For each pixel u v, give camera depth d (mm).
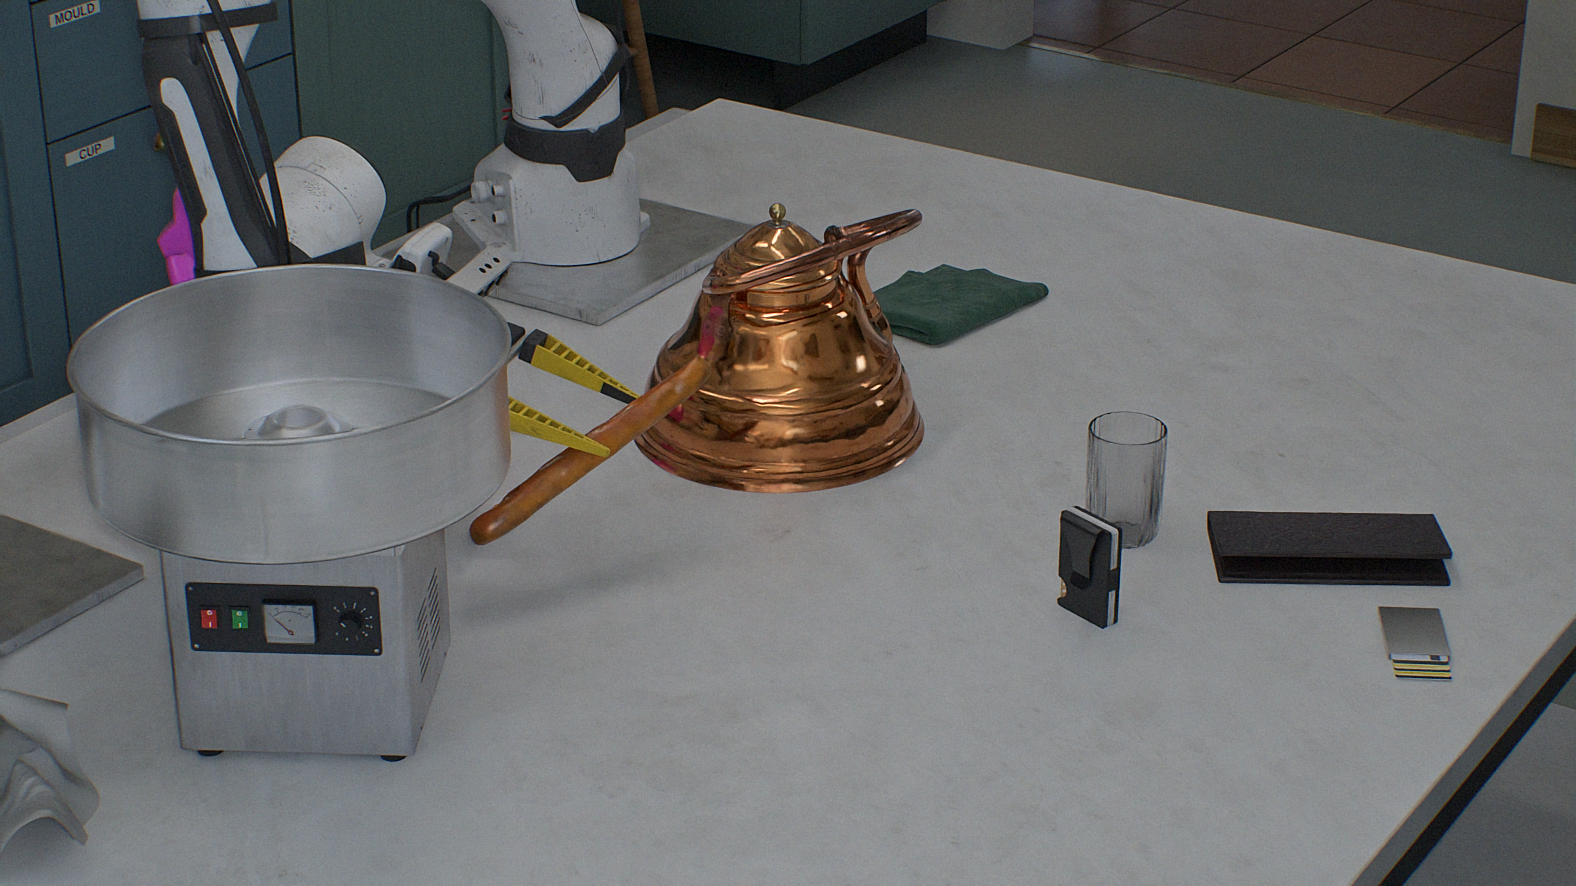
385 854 1999
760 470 2501
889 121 5521
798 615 2306
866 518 2459
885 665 2234
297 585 2038
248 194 2199
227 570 2036
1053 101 5627
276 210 2172
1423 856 2137
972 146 5394
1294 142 5414
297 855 1998
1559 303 2884
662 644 2264
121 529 1995
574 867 1985
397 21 4498
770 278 2423
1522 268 4851
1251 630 2284
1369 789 2074
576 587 2348
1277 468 2546
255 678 2073
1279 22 6090
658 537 2428
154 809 2050
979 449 2581
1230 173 5264
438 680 2214
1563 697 3580
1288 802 2058
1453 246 4940
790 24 5488
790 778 2088
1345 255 2999
